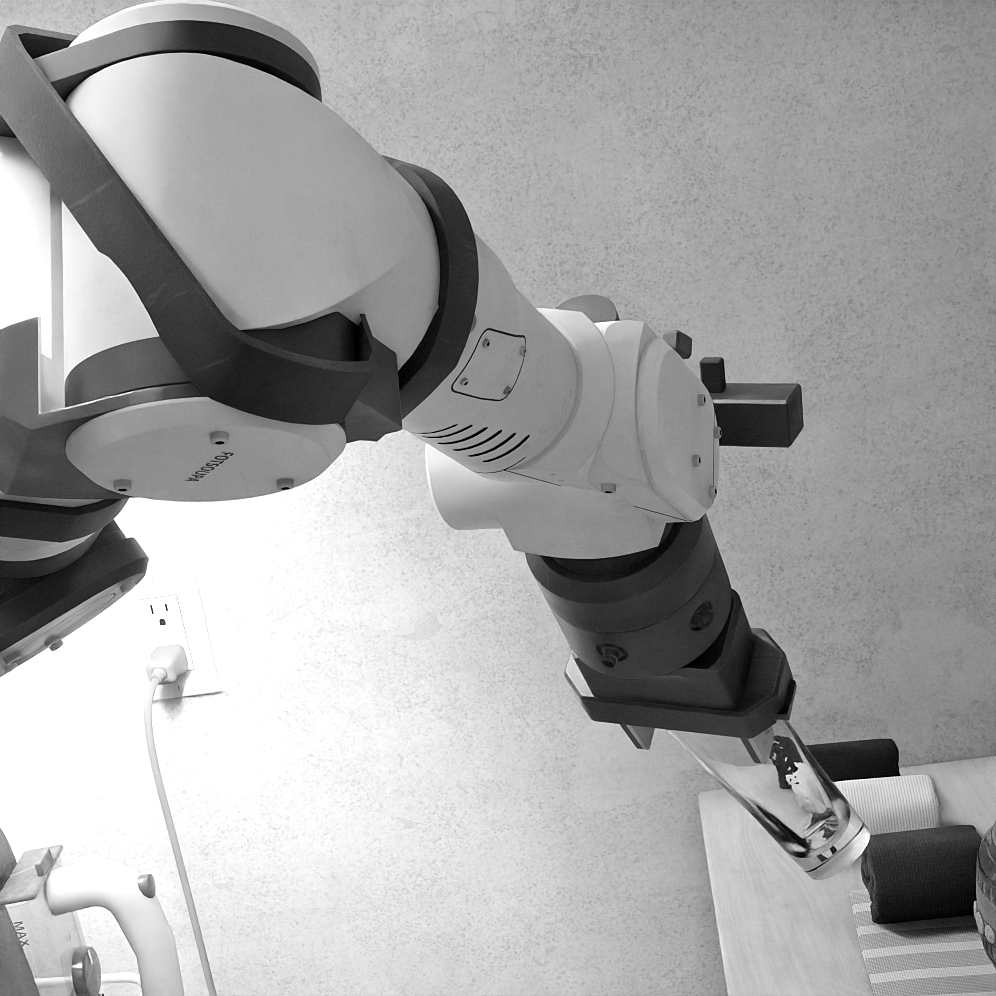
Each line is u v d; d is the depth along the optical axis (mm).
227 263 385
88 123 404
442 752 1229
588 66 1072
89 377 383
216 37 405
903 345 1114
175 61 400
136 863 1275
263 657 1215
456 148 1094
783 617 1179
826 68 1063
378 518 1177
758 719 746
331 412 388
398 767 1235
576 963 1276
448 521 652
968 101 1063
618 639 680
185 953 1297
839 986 935
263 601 1202
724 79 1069
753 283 1108
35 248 428
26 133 408
